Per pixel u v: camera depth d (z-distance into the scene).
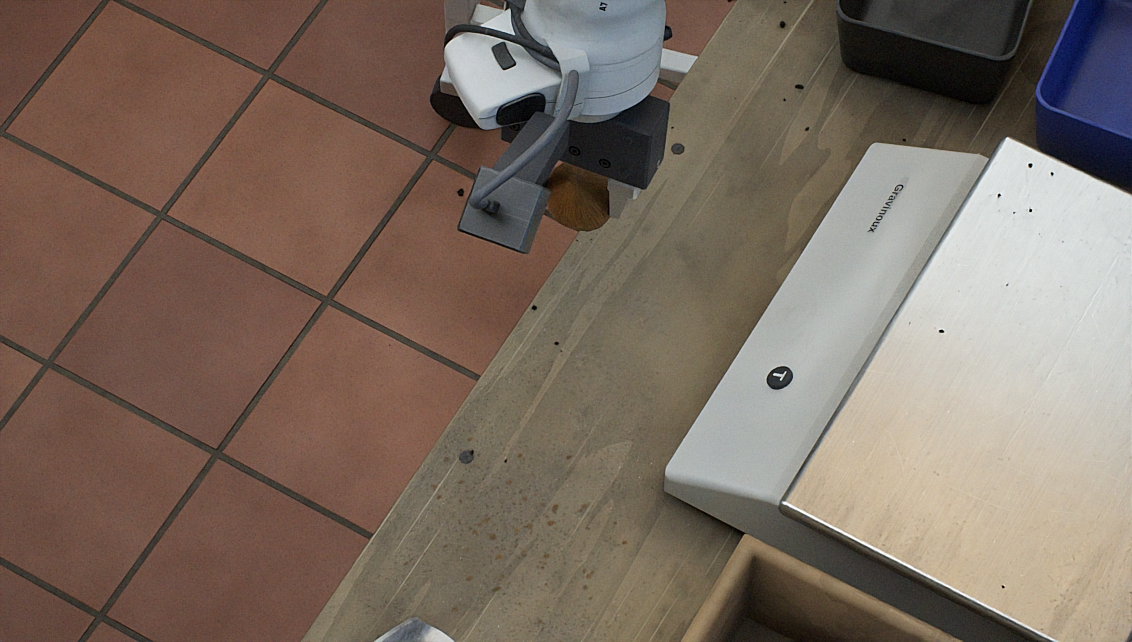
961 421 1.890
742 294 2.055
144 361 2.977
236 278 3.023
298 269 3.029
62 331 2.994
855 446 1.882
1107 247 1.952
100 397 2.958
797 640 1.915
